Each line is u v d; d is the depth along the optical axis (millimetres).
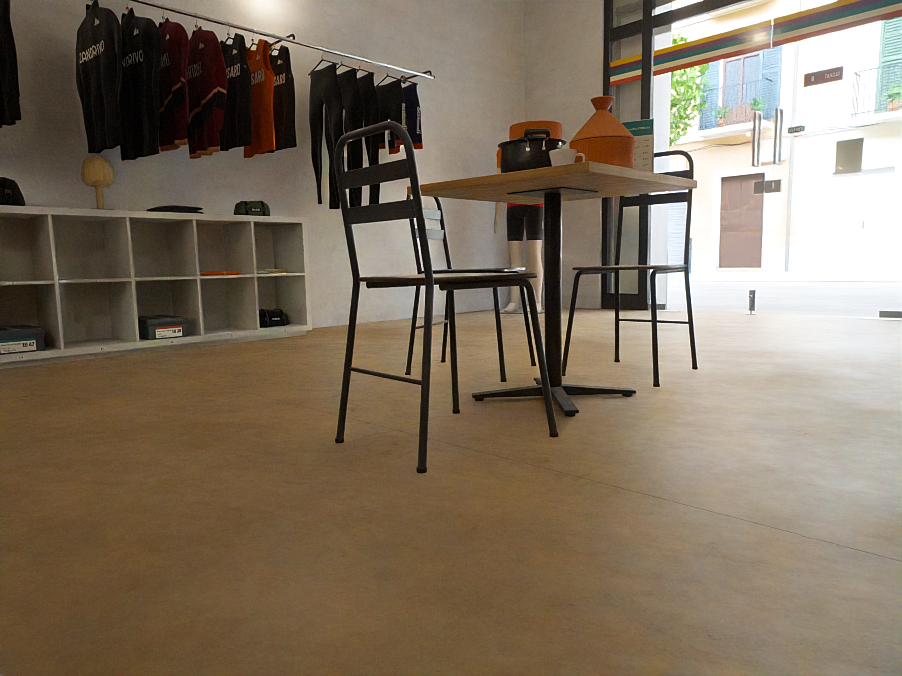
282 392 2499
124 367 3224
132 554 1123
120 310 3811
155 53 3460
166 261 4153
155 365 3265
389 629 873
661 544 1111
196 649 841
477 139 6124
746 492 1345
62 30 3687
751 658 798
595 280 6202
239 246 4264
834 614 892
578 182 1949
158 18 4040
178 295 4118
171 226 4086
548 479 1446
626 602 928
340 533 1183
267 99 4022
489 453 1649
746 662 790
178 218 3801
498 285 1657
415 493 1377
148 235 4066
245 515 1281
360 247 5238
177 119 3708
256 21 4490
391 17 5311
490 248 6358
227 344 4065
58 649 853
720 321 4776
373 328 4848
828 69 4737
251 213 4260
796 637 840
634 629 861
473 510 1276
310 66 4809
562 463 1556
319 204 4938
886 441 1689
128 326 3747
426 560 1069
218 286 4406
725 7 5204
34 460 1692
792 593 947
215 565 1072
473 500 1329
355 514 1270
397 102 4836
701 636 844
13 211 3237
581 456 1608
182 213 3815
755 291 5233
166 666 808
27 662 828
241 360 3367
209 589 994
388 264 5456
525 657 806
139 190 4021
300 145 4791
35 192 3641
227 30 4350
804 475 1442
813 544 1103
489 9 6122
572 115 6204
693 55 5409
